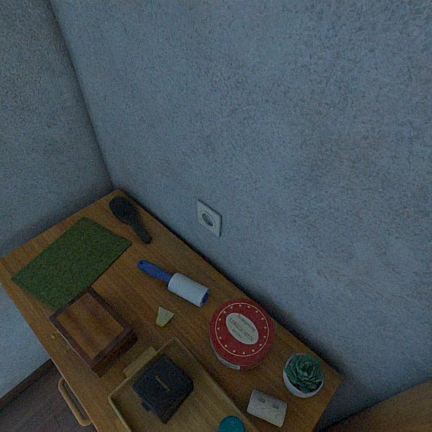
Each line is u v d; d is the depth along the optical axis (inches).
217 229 30.29
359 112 14.63
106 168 44.41
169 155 29.58
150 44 22.56
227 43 17.75
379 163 15.32
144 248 37.17
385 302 20.25
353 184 17.04
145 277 34.62
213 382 27.03
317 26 13.82
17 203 37.27
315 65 14.87
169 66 22.44
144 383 25.23
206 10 17.51
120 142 35.95
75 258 35.83
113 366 28.54
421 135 13.30
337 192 18.10
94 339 27.22
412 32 11.72
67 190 41.56
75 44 30.55
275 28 15.24
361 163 16.01
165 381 25.37
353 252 19.82
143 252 36.79
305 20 14.04
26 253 36.33
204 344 30.02
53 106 34.35
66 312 28.75
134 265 35.60
